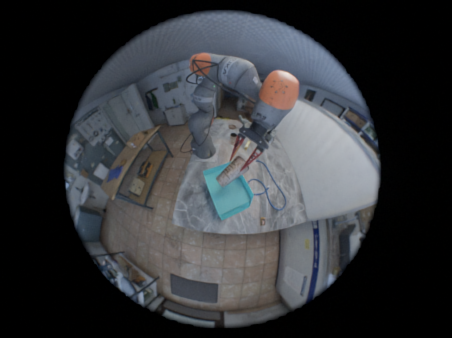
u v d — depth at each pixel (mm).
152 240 771
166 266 556
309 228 439
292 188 658
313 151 498
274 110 161
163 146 2032
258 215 541
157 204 1153
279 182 700
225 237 957
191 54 731
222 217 534
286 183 692
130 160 668
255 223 507
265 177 731
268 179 719
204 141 678
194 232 975
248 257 755
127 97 917
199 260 721
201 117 507
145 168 1134
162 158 1454
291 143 835
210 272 609
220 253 809
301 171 669
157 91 1658
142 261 463
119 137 1277
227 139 1036
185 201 592
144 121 1835
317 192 425
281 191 634
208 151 781
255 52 602
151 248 680
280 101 139
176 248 787
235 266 677
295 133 739
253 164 815
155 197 1221
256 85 201
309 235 399
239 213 555
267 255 735
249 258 743
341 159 207
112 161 1148
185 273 549
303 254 337
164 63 771
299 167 703
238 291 376
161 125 2942
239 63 128
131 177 1404
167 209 1131
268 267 600
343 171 190
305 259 275
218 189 532
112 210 800
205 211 559
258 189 664
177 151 1897
